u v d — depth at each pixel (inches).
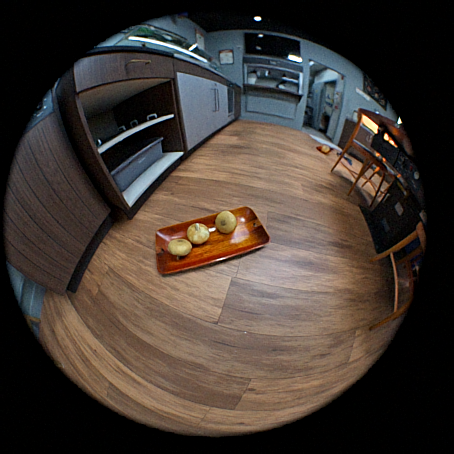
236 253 17.50
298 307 13.23
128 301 14.75
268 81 180.24
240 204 25.58
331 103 82.72
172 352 10.62
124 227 23.68
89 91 4.64
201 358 10.26
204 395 6.08
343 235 19.11
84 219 15.47
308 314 12.22
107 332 10.75
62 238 10.99
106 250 20.28
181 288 16.44
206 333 12.54
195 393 6.29
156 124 27.65
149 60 7.46
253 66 51.99
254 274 17.14
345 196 26.89
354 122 38.71
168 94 19.88
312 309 12.51
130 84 10.55
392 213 10.84
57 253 9.83
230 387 7.01
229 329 12.76
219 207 25.35
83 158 12.58
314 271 16.03
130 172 23.82
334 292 13.05
